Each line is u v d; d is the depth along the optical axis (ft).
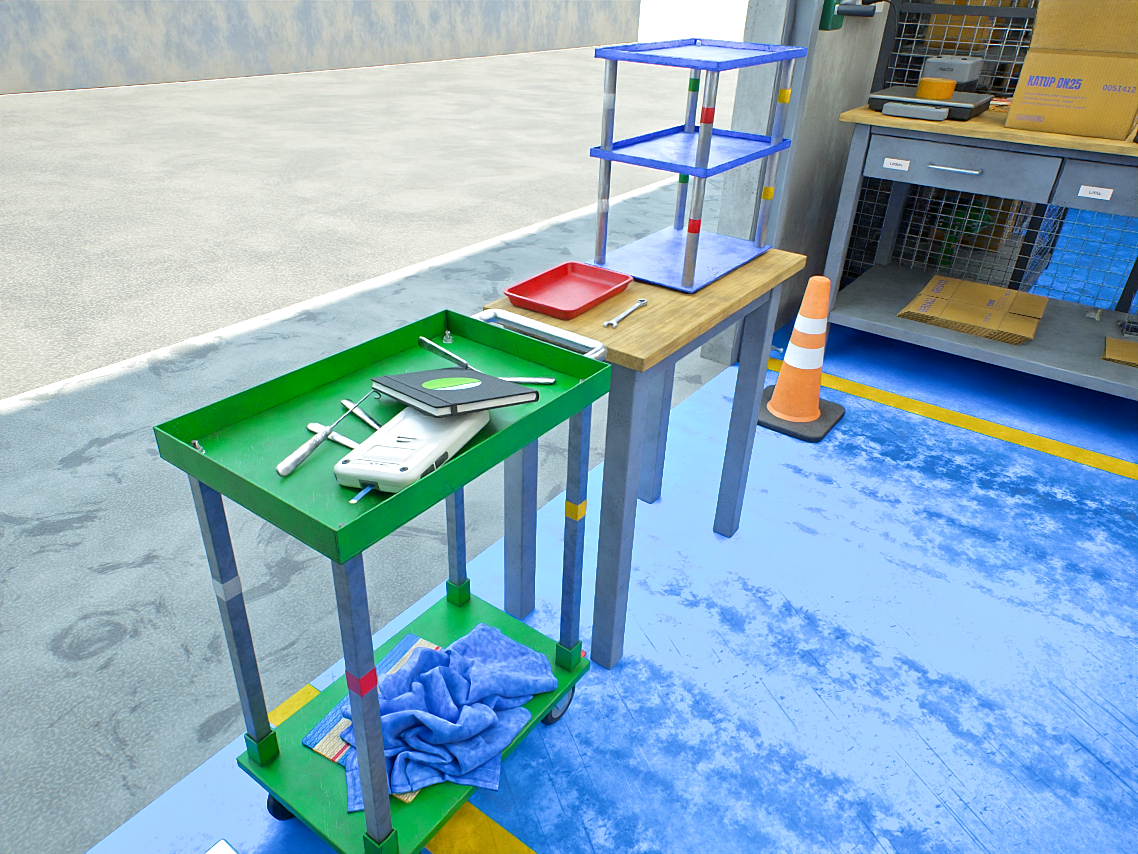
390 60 32.757
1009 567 6.450
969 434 8.281
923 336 8.830
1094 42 7.160
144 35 25.098
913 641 5.694
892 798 4.620
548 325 4.199
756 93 8.084
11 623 5.549
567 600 4.458
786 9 7.644
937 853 4.353
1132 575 6.432
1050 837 4.469
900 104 8.183
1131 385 7.897
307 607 5.757
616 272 4.903
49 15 23.006
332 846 3.782
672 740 4.889
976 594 6.153
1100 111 7.318
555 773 4.663
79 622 5.571
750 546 6.545
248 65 28.027
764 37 7.838
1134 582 6.359
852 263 11.646
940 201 10.430
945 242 10.592
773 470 7.549
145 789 4.506
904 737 4.985
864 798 4.611
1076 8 7.124
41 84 23.348
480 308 10.764
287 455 3.251
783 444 7.969
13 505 6.678
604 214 5.002
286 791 3.977
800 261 5.503
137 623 5.577
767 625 5.768
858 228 11.388
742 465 6.267
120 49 24.685
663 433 6.704
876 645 5.645
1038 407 8.853
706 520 6.828
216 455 3.232
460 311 10.647
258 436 3.369
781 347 10.012
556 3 39.748
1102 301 11.795
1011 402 8.934
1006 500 7.267
